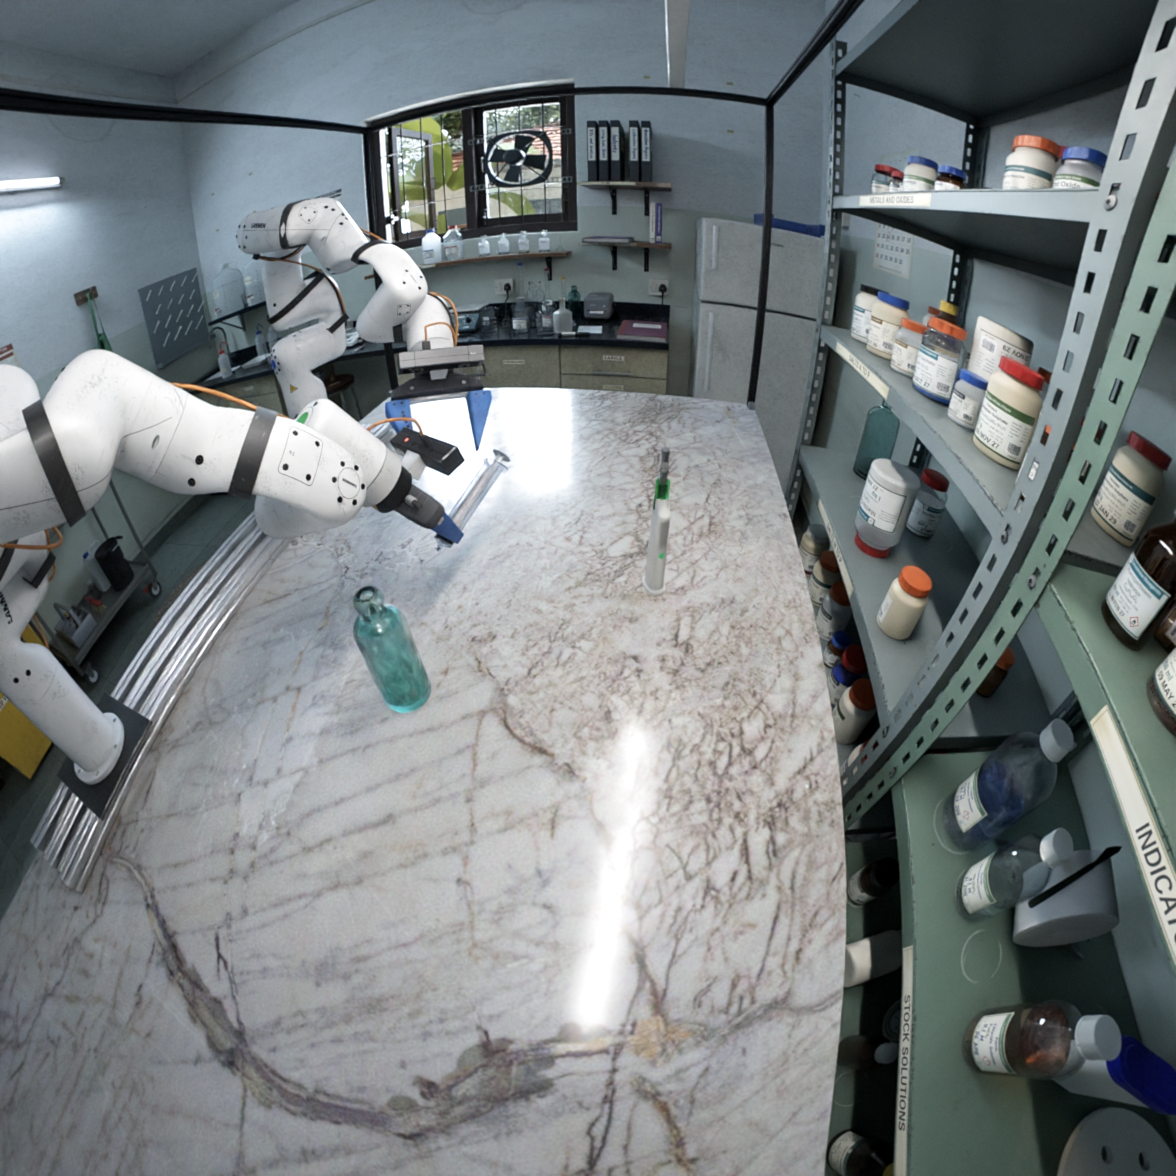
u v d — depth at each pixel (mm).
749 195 1694
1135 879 251
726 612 680
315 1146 177
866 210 709
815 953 340
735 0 886
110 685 1606
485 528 833
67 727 350
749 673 601
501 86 1397
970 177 539
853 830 783
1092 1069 126
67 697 356
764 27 964
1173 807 117
